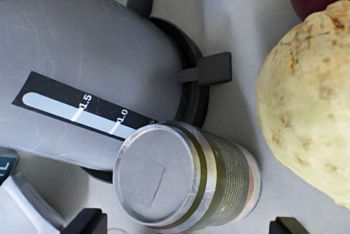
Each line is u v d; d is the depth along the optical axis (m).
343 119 0.127
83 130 0.214
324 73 0.130
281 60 0.156
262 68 0.176
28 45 0.165
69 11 0.184
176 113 0.267
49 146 0.217
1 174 0.415
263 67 0.175
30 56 0.167
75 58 0.186
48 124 0.196
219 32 0.301
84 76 0.193
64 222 0.326
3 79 0.162
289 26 0.265
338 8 0.146
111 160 0.258
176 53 0.277
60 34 0.178
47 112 0.188
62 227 0.327
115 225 0.314
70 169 0.369
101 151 0.241
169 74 0.255
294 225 0.087
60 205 0.364
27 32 0.163
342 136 0.128
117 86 0.213
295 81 0.141
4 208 0.322
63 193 0.366
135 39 0.229
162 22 0.315
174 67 0.263
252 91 0.269
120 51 0.213
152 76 0.238
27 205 0.313
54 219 0.316
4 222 0.315
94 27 0.198
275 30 0.271
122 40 0.217
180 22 0.331
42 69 0.173
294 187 0.233
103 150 0.240
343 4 0.148
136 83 0.226
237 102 0.274
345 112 0.126
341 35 0.131
